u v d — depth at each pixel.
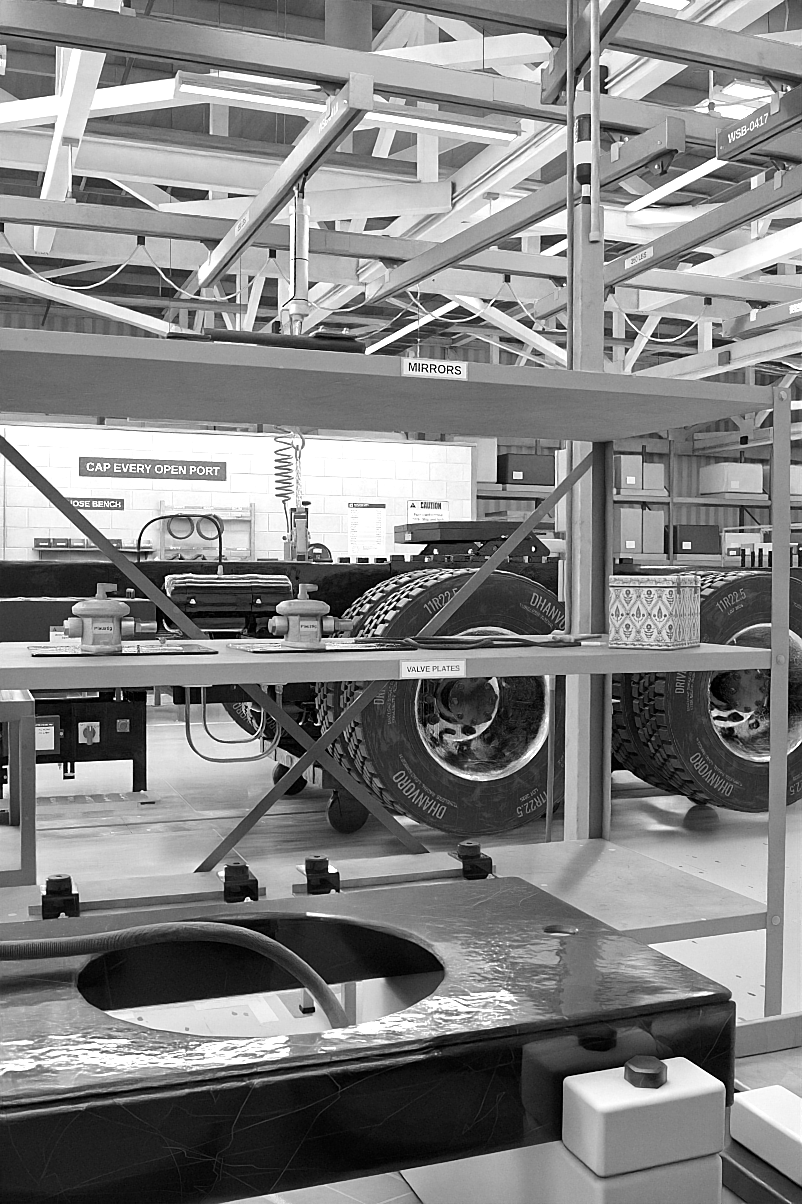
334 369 1.653
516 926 0.401
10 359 1.556
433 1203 0.400
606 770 2.488
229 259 8.664
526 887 0.452
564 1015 0.319
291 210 6.793
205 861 2.201
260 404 1.966
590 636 2.295
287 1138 0.289
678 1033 0.330
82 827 5.126
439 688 4.681
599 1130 0.296
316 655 1.769
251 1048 0.295
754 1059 0.492
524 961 0.364
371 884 2.084
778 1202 0.393
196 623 4.597
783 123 5.912
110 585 1.813
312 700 5.169
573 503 3.018
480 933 0.393
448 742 4.692
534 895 0.441
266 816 5.408
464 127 8.014
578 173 2.997
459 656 1.763
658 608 1.929
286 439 12.234
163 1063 0.285
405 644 1.971
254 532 12.070
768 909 1.937
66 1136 0.270
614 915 1.923
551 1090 0.315
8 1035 0.301
